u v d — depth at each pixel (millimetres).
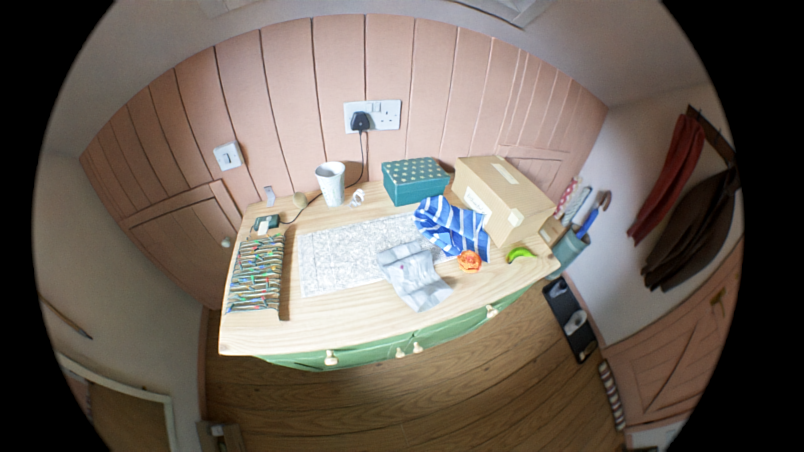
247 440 475
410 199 555
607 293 790
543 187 918
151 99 200
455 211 514
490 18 277
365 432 636
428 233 473
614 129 587
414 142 585
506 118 575
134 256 434
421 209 501
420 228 494
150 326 429
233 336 293
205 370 692
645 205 450
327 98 424
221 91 307
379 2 249
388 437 620
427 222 506
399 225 509
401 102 480
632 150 506
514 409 656
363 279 404
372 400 760
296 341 310
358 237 479
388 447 580
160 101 222
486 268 429
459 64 417
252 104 367
